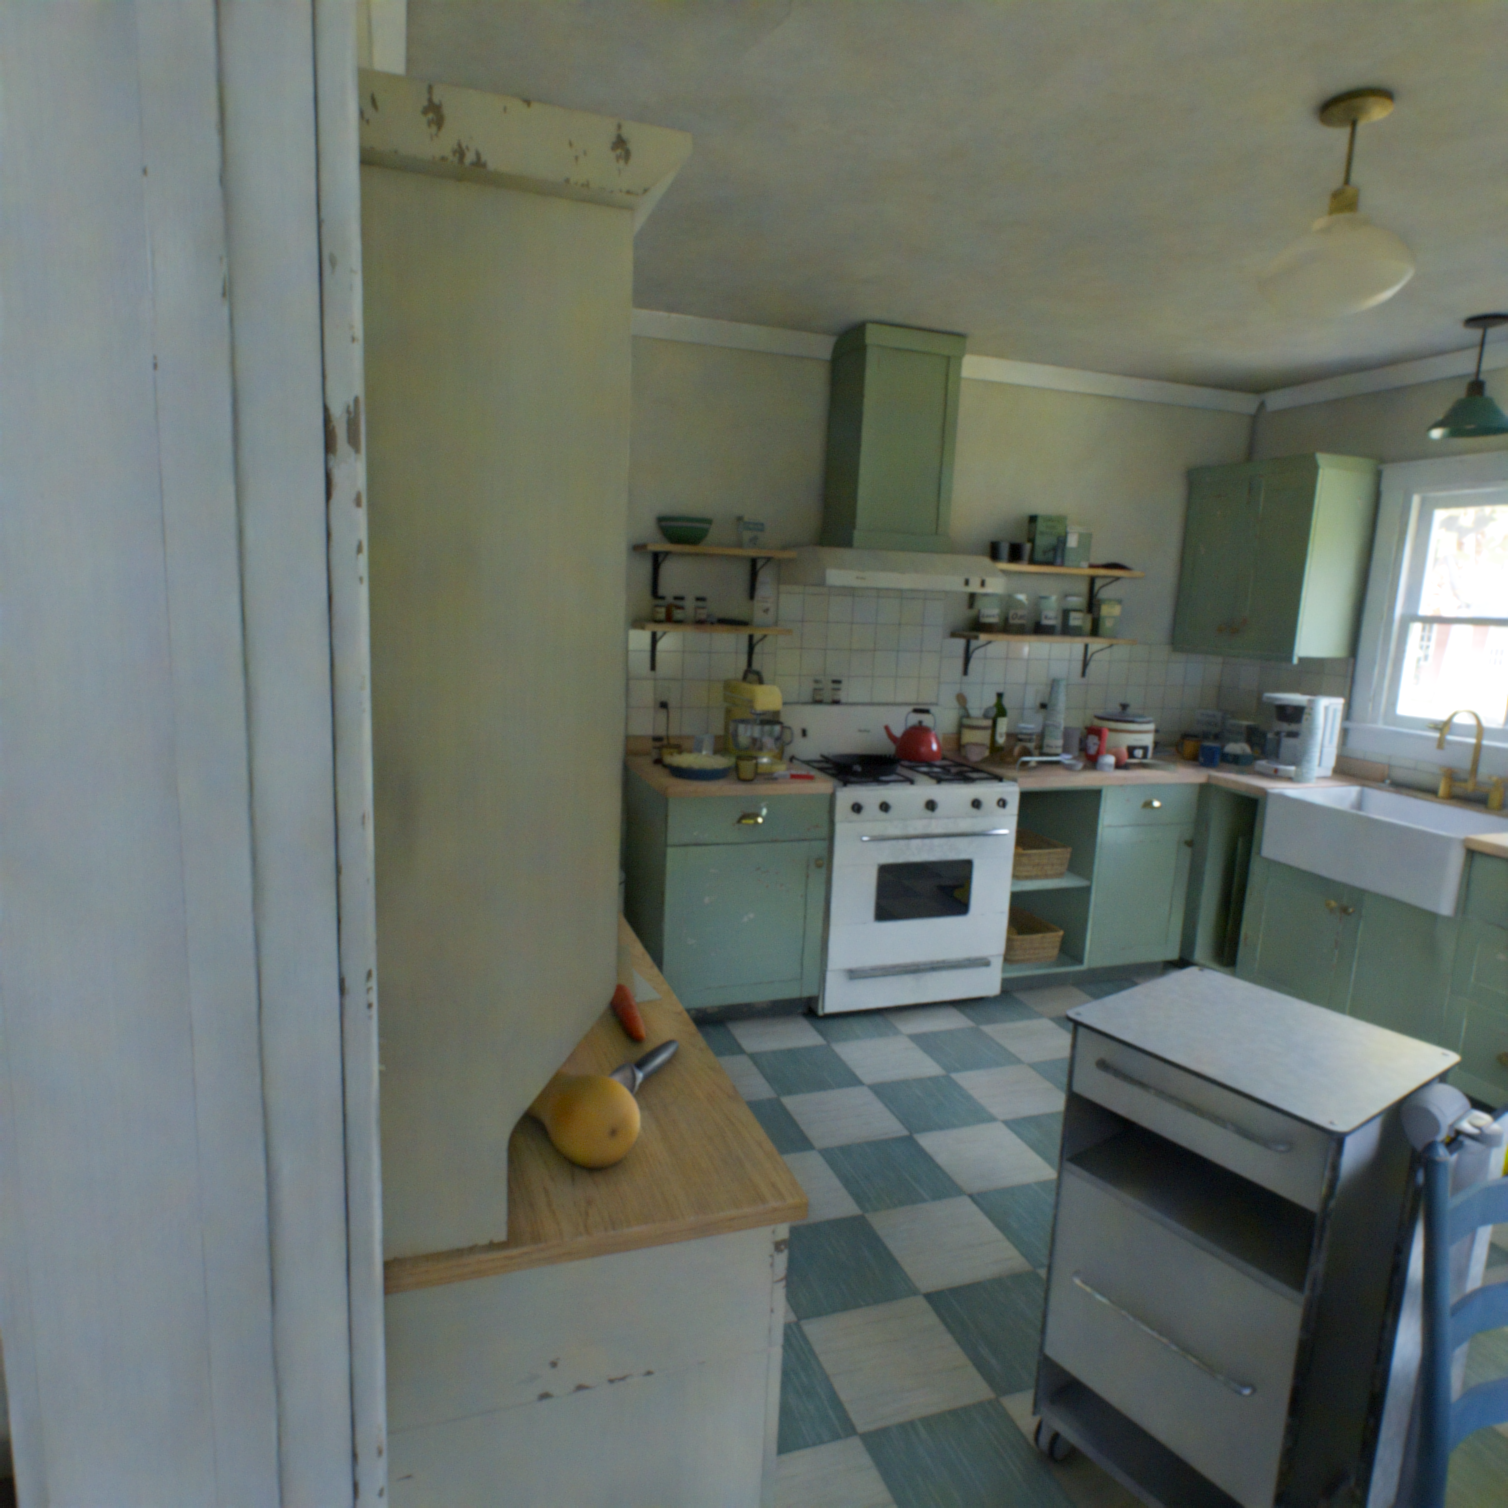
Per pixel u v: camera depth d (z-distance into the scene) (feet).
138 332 1.568
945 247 9.171
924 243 9.092
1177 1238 5.136
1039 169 7.439
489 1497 3.507
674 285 10.677
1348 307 6.390
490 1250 3.309
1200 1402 5.092
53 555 1.583
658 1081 4.490
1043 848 13.592
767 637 13.070
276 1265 1.899
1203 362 13.004
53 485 1.567
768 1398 3.838
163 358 1.555
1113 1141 5.893
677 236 9.186
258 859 1.762
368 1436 2.042
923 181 7.742
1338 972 11.515
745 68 6.183
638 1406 3.643
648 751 12.757
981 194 7.942
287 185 1.599
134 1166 1.784
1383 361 12.560
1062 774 12.658
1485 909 9.937
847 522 12.366
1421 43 5.602
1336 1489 5.146
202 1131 1.777
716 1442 3.786
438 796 3.027
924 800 11.789
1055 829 13.723
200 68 1.505
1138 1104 5.269
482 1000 3.184
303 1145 1.876
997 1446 6.078
